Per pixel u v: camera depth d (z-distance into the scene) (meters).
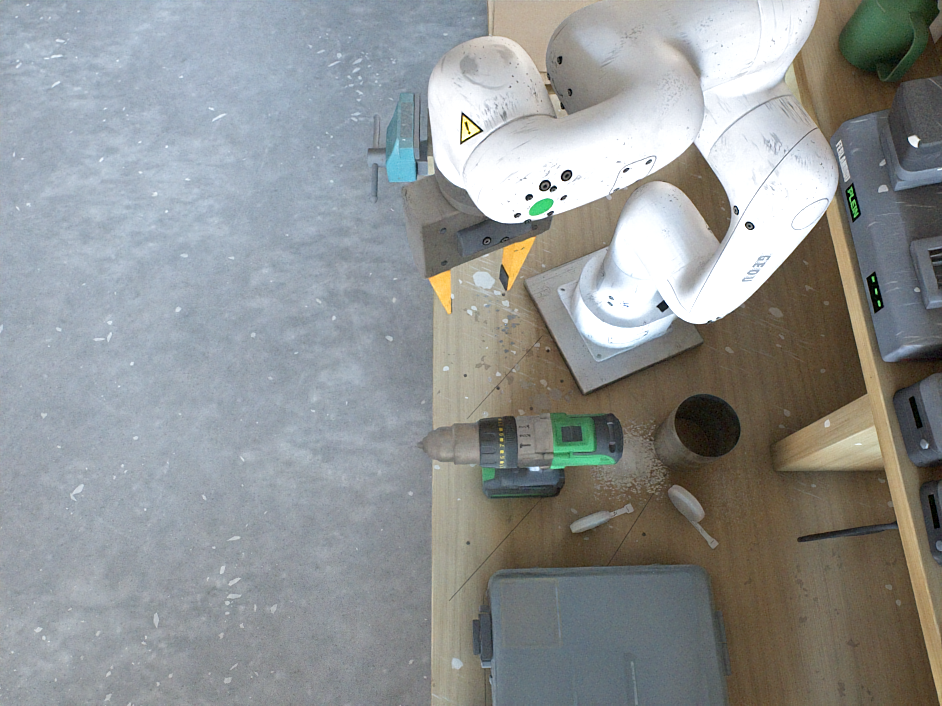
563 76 0.474
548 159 0.423
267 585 1.702
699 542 0.903
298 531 1.748
